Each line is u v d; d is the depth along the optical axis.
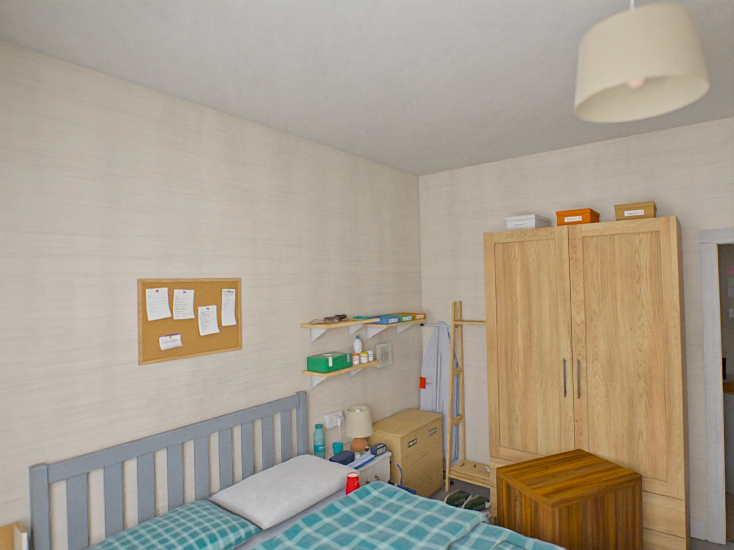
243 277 2.487
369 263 3.408
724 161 2.659
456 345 3.783
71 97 1.828
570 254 2.635
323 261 3.005
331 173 3.099
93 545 1.703
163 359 2.090
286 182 2.765
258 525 1.955
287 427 2.637
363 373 3.303
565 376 2.611
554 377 2.694
